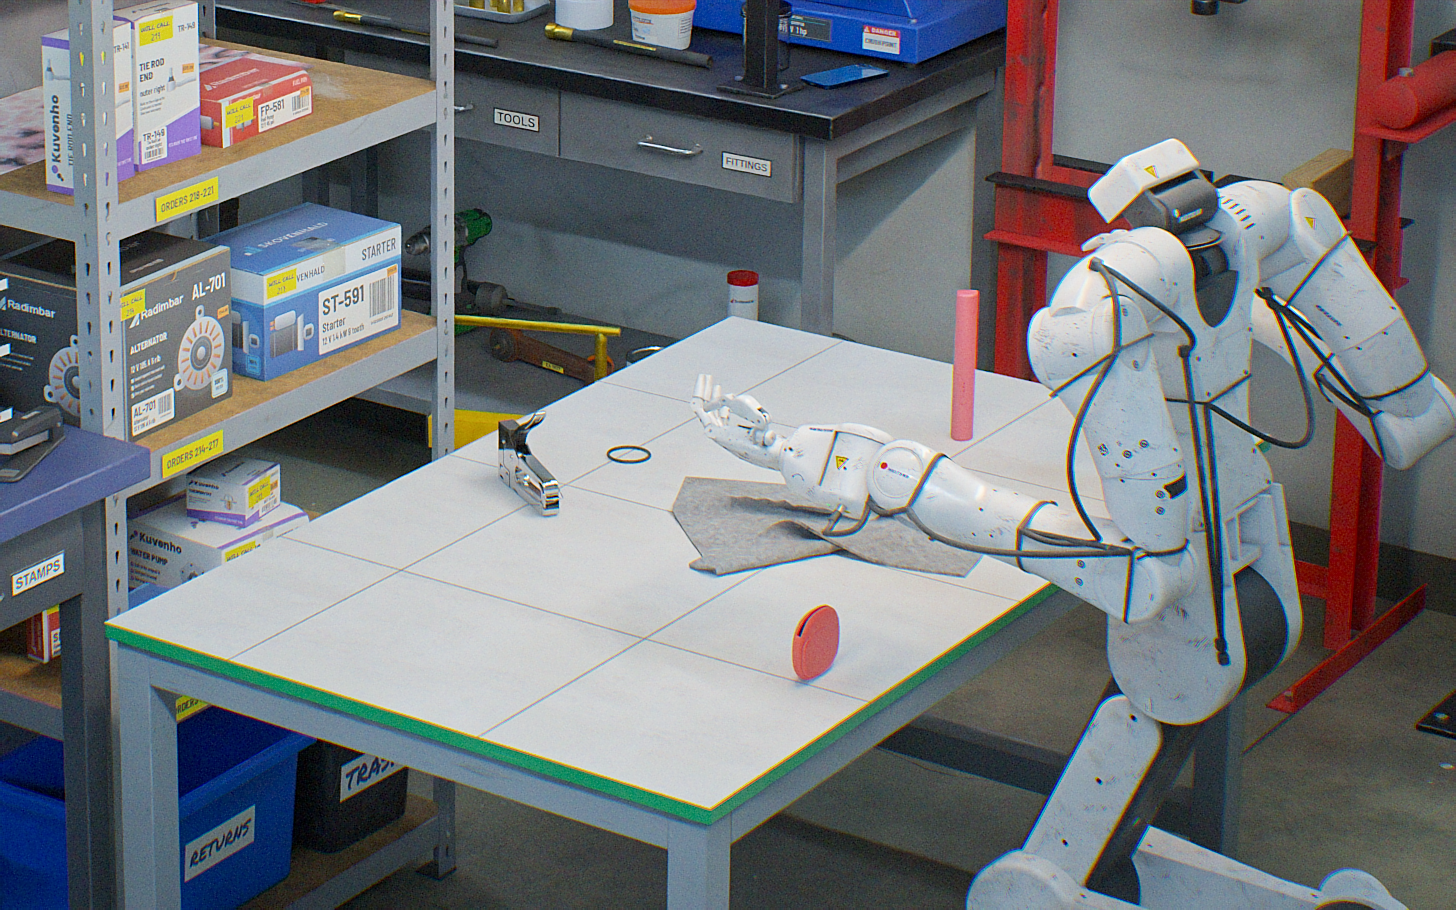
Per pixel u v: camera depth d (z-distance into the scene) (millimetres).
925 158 6908
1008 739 5490
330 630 4539
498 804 5805
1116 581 4193
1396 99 5896
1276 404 6594
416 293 7459
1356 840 5677
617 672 4419
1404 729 6046
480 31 6684
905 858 5628
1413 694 6173
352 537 4819
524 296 7527
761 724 4281
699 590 4650
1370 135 5913
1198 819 5285
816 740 4247
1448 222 6331
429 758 4316
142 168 4882
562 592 4646
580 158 6504
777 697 4350
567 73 6439
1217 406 4343
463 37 6602
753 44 6280
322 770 5380
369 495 4957
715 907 4142
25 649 5129
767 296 7181
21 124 5079
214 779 5158
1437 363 6398
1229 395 4390
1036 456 5081
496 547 4785
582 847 5667
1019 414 5236
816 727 4273
